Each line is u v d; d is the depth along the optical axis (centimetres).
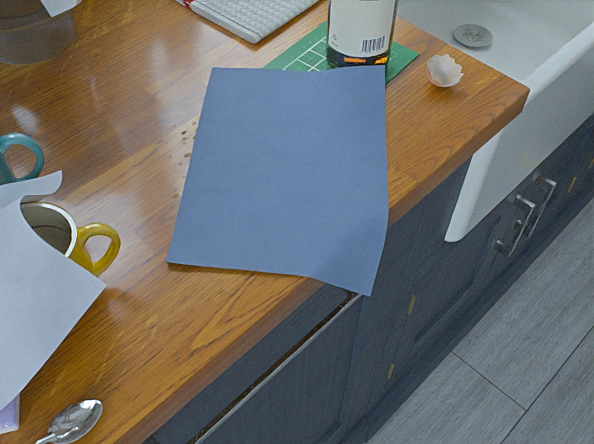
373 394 127.2
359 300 87.7
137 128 72.1
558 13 126.5
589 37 91.5
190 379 53.7
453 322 147.5
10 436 50.2
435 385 150.9
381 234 64.3
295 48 81.4
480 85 77.9
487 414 146.7
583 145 141.0
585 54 90.5
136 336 55.8
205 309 57.6
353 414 124.1
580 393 150.3
